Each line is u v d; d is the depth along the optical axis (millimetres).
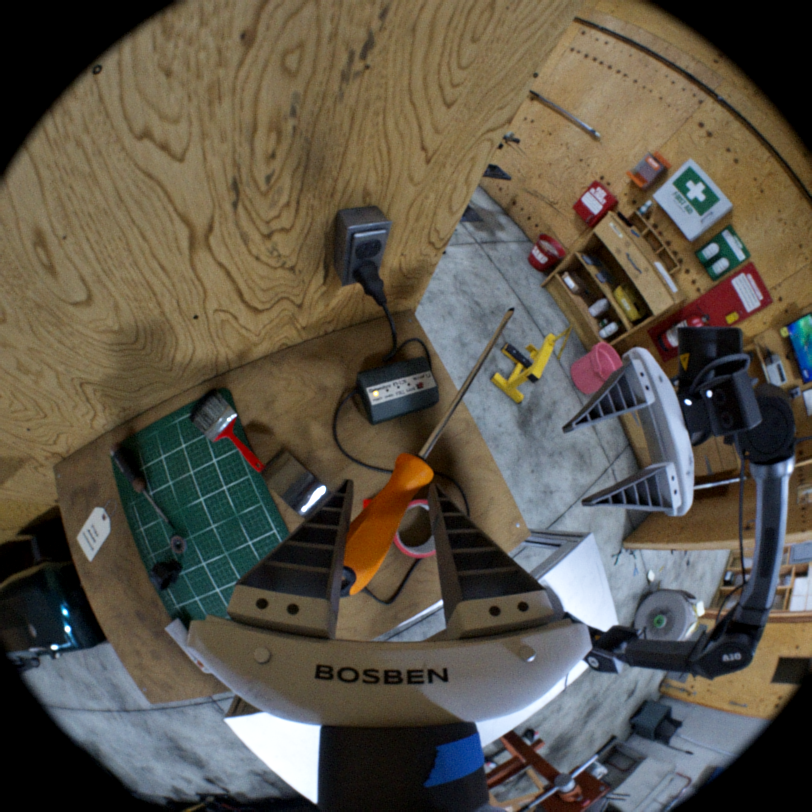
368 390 461
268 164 177
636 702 1222
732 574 1893
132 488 337
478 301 1878
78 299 144
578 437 1776
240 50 60
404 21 77
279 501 420
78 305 149
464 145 241
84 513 281
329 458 463
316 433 469
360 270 325
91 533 276
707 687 817
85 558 253
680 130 667
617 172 1296
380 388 468
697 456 1343
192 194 158
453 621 91
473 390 1644
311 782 205
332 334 531
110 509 309
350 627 384
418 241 397
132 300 206
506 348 1742
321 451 463
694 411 160
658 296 1301
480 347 1754
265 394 463
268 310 379
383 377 475
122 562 289
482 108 190
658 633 1191
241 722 236
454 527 142
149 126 74
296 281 356
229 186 175
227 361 431
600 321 1964
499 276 2036
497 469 539
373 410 460
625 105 851
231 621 72
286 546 106
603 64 688
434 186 297
